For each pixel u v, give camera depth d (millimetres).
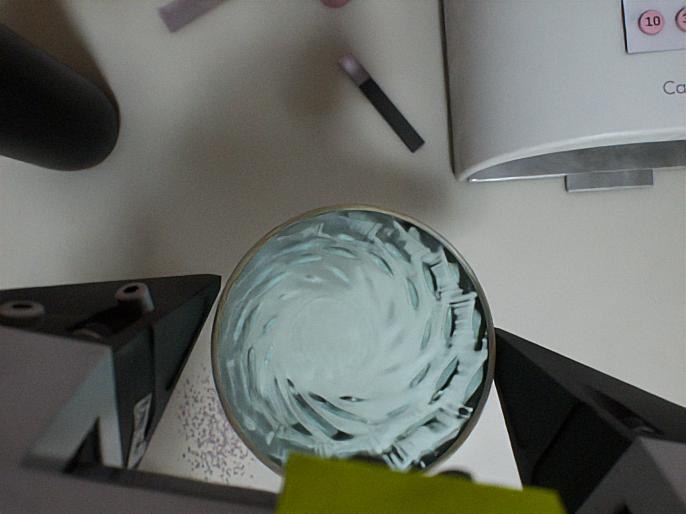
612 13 206
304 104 317
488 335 120
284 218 316
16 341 59
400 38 312
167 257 323
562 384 91
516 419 107
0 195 335
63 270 330
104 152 315
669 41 201
